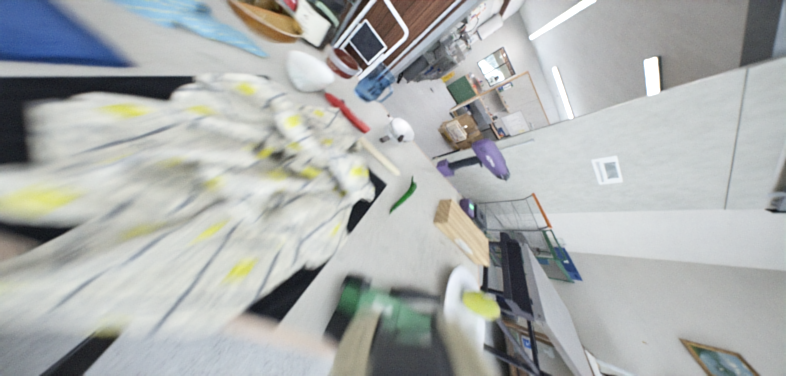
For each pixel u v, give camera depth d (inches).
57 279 3.47
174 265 5.12
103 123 5.07
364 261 9.97
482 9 100.19
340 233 8.33
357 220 10.73
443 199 21.44
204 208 5.36
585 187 58.16
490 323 71.96
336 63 14.44
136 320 4.53
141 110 5.75
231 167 5.44
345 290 7.91
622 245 74.48
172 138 6.02
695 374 49.61
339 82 15.56
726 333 52.35
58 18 5.18
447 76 257.21
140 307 4.53
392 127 16.54
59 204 3.75
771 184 41.86
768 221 47.79
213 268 5.63
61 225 4.27
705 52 64.50
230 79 7.21
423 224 15.95
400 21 44.66
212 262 5.66
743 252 56.92
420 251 14.02
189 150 4.52
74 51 5.21
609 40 101.14
